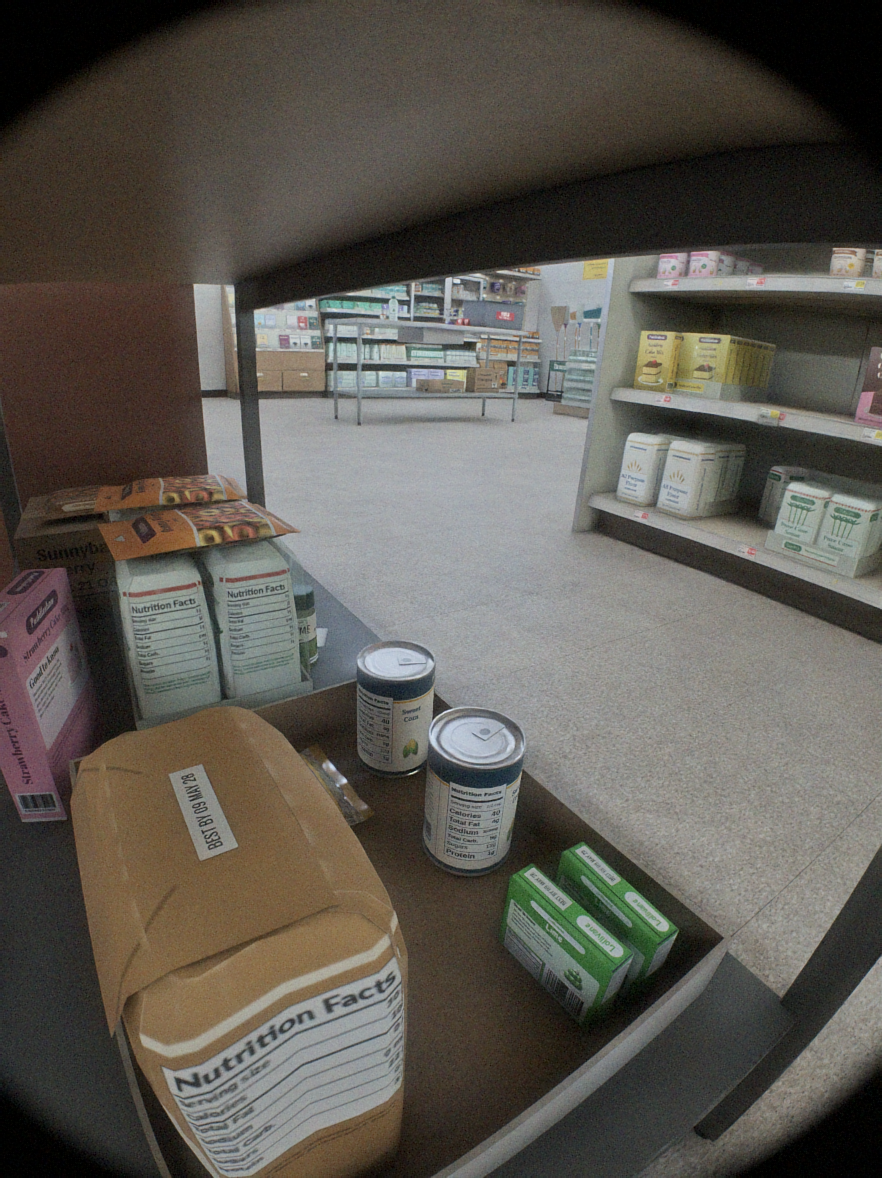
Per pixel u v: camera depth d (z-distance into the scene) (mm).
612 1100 293
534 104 255
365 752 540
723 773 894
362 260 657
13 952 350
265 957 143
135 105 248
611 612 1461
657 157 311
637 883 390
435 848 442
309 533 1966
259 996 144
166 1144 239
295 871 164
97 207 456
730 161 281
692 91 216
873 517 1321
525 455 3737
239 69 220
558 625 1376
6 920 373
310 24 182
